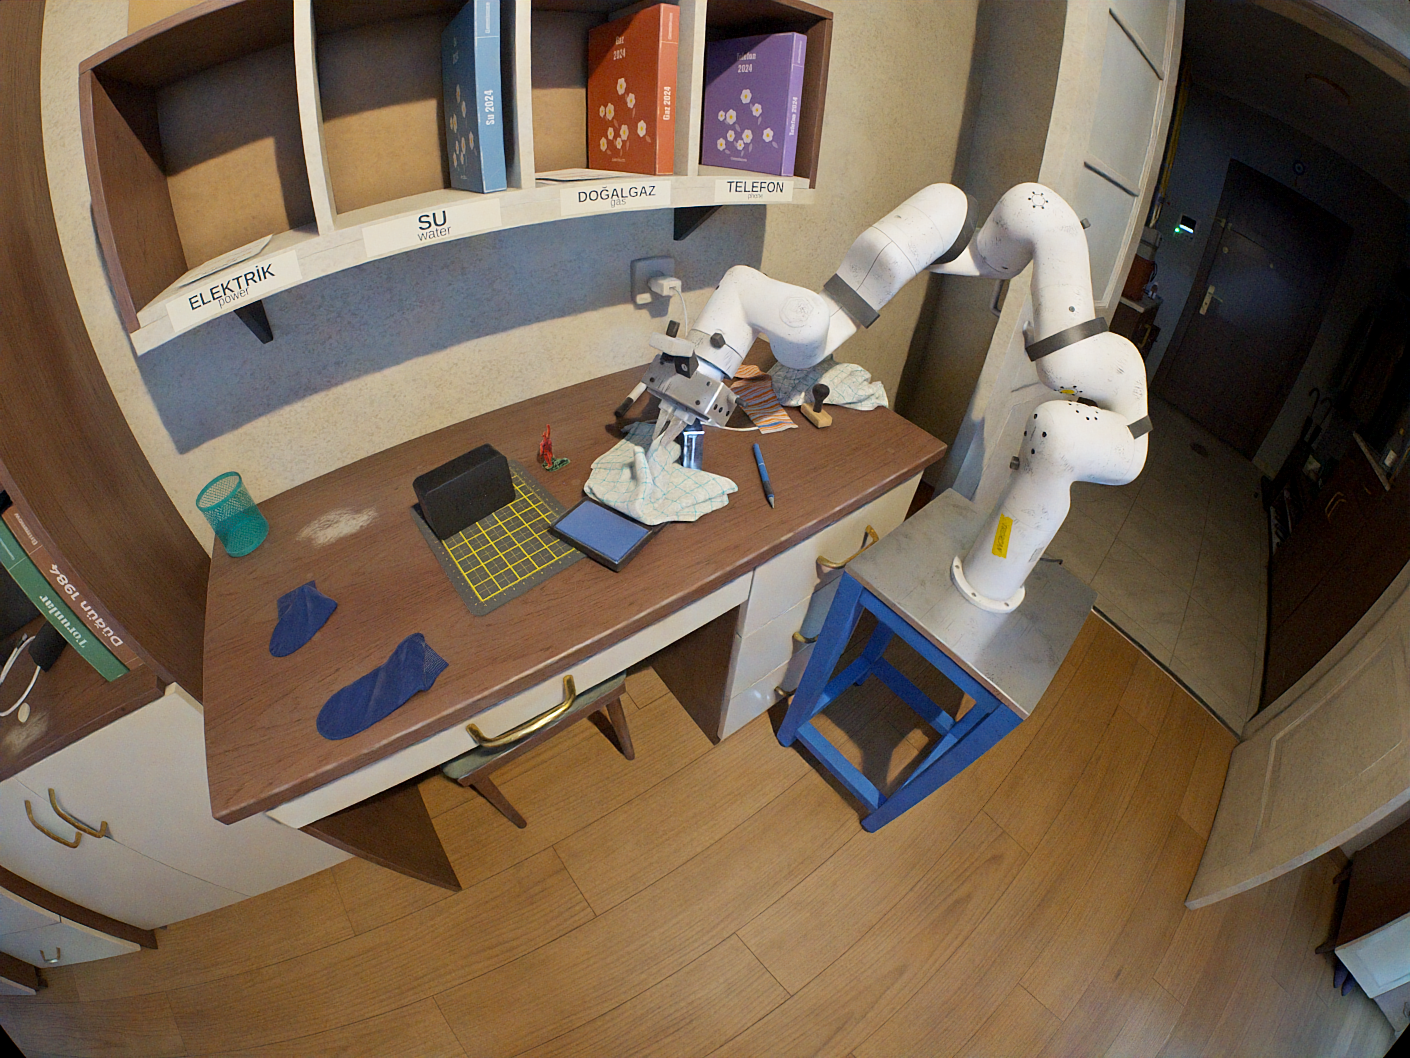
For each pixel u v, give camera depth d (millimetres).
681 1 414
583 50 540
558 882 877
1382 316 1083
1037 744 1130
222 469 567
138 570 372
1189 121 1869
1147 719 1145
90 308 298
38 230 156
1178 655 1316
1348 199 1011
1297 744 658
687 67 468
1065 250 467
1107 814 944
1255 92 1185
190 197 337
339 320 589
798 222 1003
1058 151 569
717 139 713
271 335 523
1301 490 1539
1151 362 3109
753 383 918
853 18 711
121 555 341
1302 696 751
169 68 182
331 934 670
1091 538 1778
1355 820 285
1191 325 2679
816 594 883
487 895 831
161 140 259
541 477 694
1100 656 1339
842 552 841
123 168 191
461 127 444
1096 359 471
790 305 527
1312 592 1044
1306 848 389
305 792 354
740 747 1153
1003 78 958
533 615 520
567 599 539
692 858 943
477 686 450
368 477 679
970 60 935
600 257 799
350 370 643
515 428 786
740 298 554
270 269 338
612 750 1129
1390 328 813
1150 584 1583
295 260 351
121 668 335
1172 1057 345
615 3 463
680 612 621
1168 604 1501
